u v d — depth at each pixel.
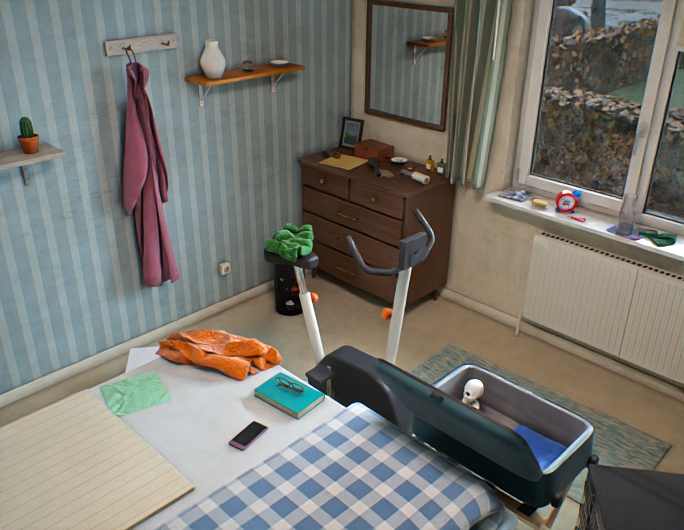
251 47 3.976
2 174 3.202
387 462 2.265
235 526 2.020
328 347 4.099
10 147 3.189
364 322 4.358
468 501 2.103
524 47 3.741
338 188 4.324
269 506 2.090
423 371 3.873
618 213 3.709
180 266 4.118
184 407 2.675
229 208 4.245
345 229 4.400
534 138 3.933
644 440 3.375
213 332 3.057
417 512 2.074
